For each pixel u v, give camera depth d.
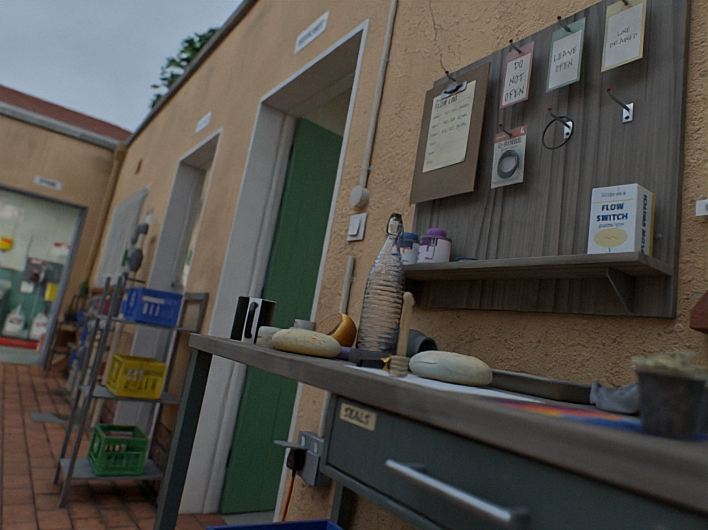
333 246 1.704
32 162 6.319
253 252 2.615
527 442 0.396
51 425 3.536
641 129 0.894
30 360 6.685
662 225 0.824
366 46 1.866
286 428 2.636
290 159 2.765
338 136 2.938
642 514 0.328
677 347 0.779
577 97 1.022
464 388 0.650
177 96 4.687
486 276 1.058
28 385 4.893
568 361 0.919
